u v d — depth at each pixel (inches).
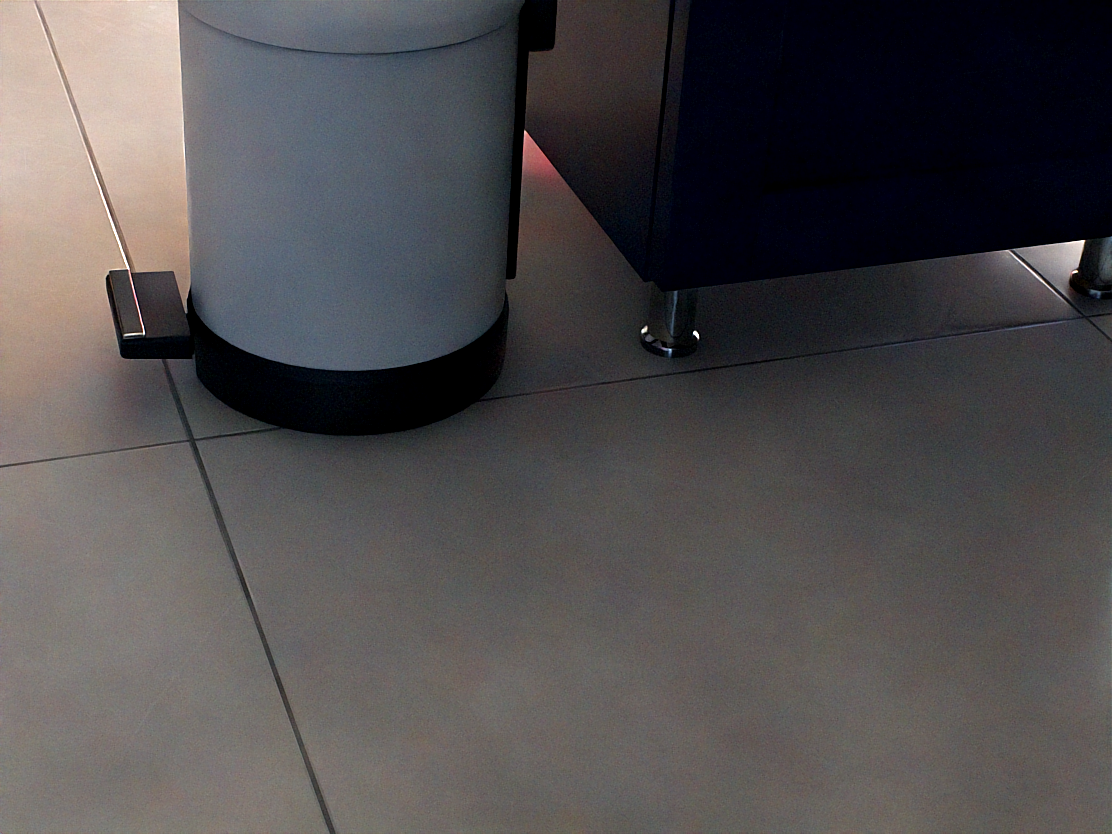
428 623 39.34
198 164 43.06
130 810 34.48
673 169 43.56
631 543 42.04
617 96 46.04
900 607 40.74
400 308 43.39
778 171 44.85
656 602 40.38
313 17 39.41
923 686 38.66
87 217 52.96
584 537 42.12
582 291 51.22
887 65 44.31
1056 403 47.98
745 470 44.67
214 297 44.40
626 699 37.78
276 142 41.13
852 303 51.58
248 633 38.73
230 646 38.37
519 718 37.13
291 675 37.76
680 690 38.10
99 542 40.91
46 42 62.78
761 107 43.43
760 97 43.28
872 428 46.50
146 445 44.01
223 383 45.26
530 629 39.38
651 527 42.58
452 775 35.72
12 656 37.72
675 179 43.68
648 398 47.00
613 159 46.84
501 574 40.84
